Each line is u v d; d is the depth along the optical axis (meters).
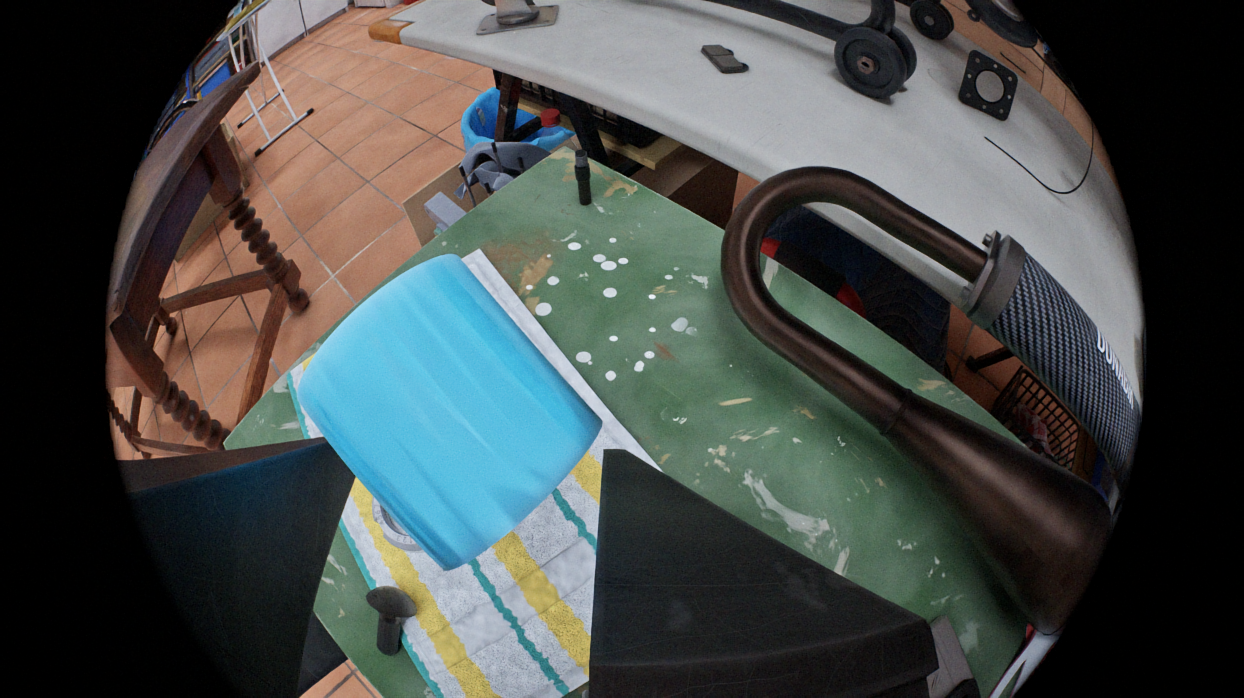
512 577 0.269
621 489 0.077
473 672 0.237
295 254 1.393
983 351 1.141
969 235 0.328
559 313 0.367
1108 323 0.283
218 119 0.579
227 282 1.147
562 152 0.467
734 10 0.551
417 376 0.088
